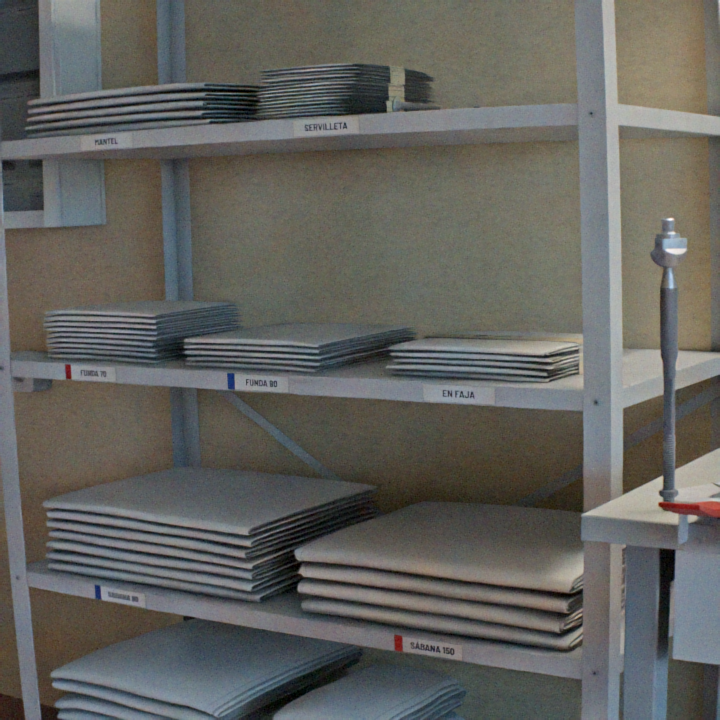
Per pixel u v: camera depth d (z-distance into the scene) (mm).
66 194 2579
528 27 2176
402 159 2323
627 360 1993
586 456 1713
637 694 1409
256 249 2498
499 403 1769
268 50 2433
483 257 2269
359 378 1873
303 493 2246
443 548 1934
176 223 2569
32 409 2839
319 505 2180
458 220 2284
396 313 2366
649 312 2134
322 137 1868
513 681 2337
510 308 2256
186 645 2342
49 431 2821
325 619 1965
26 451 2864
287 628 1988
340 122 1837
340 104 1875
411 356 1870
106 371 2102
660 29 2064
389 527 2071
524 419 2268
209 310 2224
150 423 2677
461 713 2399
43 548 2875
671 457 1374
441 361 1851
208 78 2507
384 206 2352
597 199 1664
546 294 2220
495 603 1844
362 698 2070
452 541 1970
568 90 2156
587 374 1699
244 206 2500
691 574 1351
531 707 2325
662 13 2059
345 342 2016
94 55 2616
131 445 2710
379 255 2369
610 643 1730
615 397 1698
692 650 1359
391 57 2309
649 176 2106
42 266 2775
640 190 2117
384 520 2126
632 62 2095
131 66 2596
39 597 2902
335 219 2405
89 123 2091
